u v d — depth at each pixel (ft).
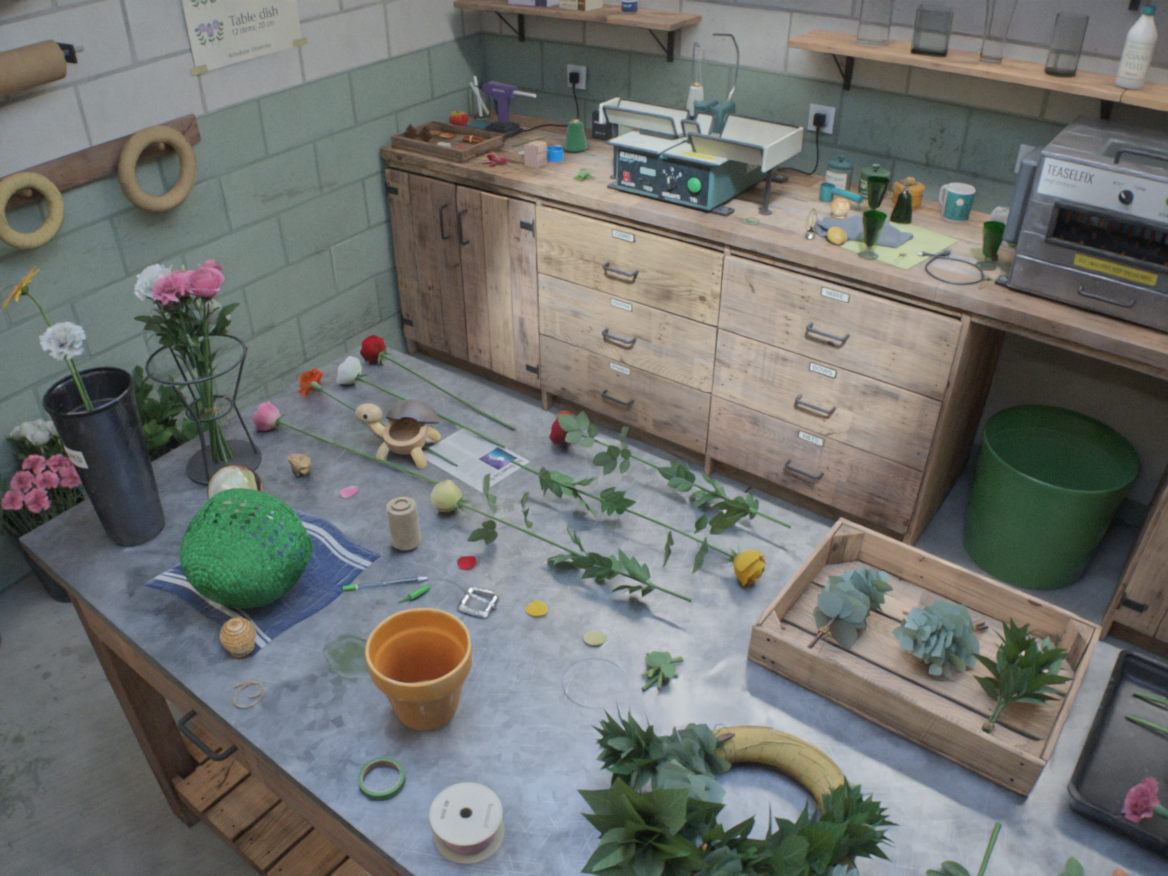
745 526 5.247
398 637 4.270
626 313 9.948
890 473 8.749
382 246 11.917
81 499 9.102
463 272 11.304
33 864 6.856
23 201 8.081
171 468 5.966
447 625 4.248
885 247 8.196
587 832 3.754
